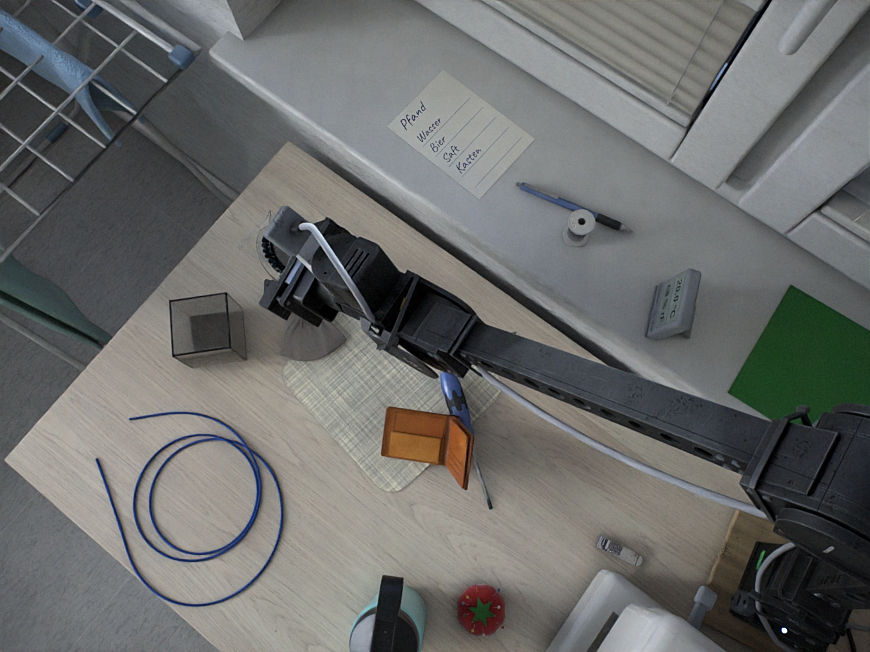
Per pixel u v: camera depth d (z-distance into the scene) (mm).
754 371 792
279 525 937
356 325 1002
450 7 843
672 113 752
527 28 792
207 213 1866
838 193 721
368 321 710
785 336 801
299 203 1052
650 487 939
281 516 937
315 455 959
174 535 936
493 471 949
